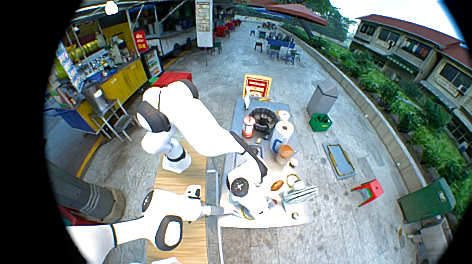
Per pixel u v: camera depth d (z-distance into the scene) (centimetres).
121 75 145.3
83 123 91.1
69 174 39.6
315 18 300.4
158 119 27.1
